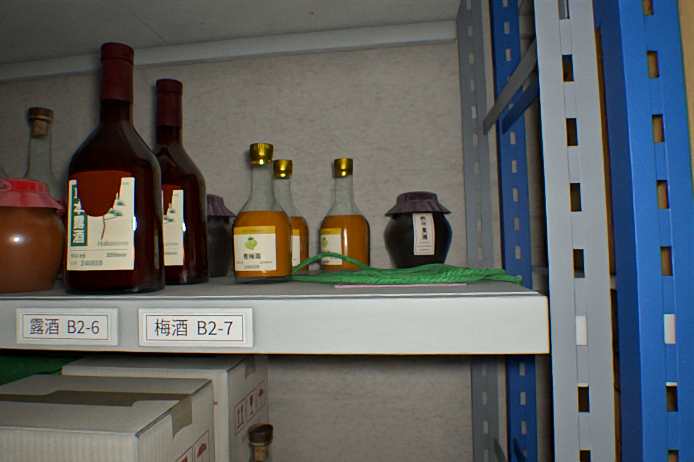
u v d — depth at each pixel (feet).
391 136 2.865
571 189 2.062
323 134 2.921
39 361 2.670
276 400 2.881
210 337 1.204
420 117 2.847
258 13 2.552
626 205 1.129
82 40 2.787
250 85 2.999
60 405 1.612
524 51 2.784
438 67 2.847
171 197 1.750
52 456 1.388
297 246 2.061
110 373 2.163
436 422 2.750
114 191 1.414
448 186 2.806
